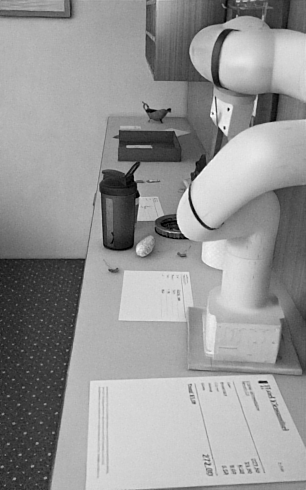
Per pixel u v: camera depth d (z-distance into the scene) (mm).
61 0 2653
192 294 1090
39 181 3056
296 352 911
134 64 2812
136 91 2871
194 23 1778
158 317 1004
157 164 2017
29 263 3195
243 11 1451
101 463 676
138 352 900
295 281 1055
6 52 2755
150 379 831
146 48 2676
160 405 779
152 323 985
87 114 2909
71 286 2941
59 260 3243
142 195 1671
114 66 2811
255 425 746
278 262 1172
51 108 2886
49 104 2877
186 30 1786
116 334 949
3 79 2810
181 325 981
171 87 2871
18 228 3172
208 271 1189
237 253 833
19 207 3116
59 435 720
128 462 678
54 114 2900
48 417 1992
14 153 2980
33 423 1961
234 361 864
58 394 2112
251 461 684
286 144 587
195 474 662
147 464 676
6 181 3046
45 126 2925
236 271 845
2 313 2664
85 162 3022
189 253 1276
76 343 920
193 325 961
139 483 647
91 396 792
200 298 1076
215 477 658
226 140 1775
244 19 763
